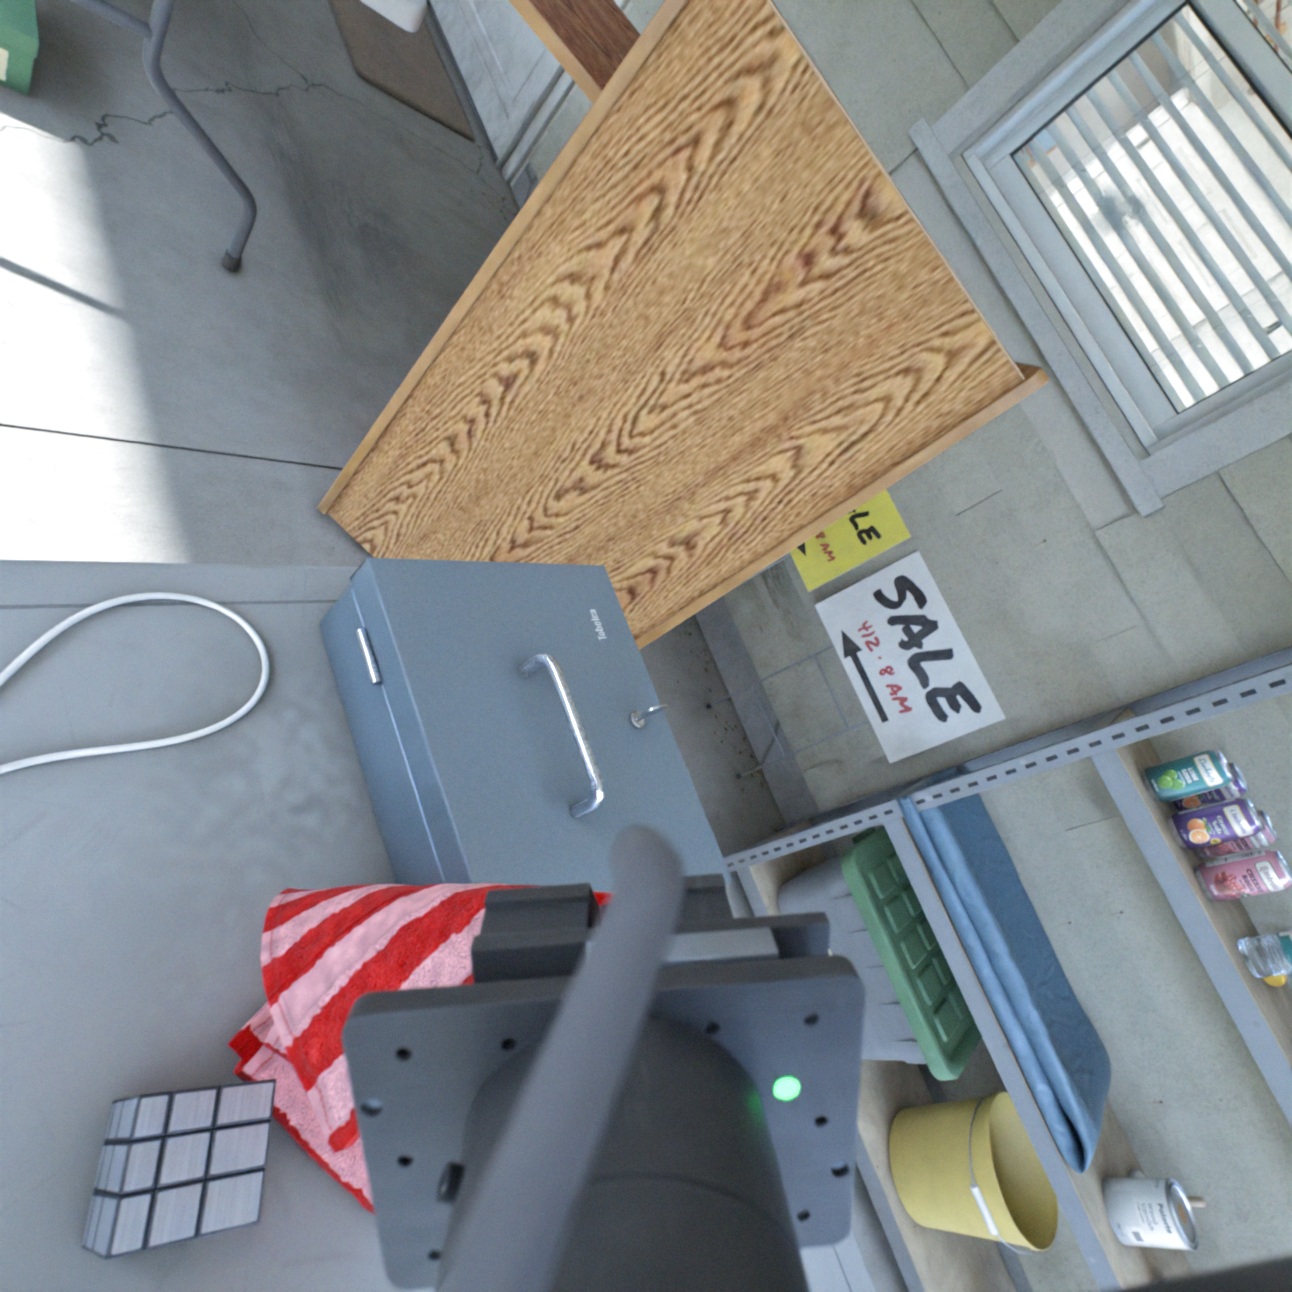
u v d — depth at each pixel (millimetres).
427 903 295
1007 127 1600
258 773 454
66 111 1448
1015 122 1595
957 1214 1509
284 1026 295
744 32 802
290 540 1377
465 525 1353
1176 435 1438
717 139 869
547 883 458
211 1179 314
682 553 1235
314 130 1982
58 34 1518
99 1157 333
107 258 1368
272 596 512
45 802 375
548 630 560
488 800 455
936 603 1750
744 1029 140
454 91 2648
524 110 2513
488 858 437
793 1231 118
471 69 2679
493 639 516
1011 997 1375
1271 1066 1126
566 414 1150
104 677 418
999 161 1638
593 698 562
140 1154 301
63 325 1252
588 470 1198
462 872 428
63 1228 316
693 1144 114
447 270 2131
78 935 361
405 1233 148
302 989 300
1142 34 1451
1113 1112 1573
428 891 305
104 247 1374
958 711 1725
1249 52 1330
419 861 459
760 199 892
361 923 306
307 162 1901
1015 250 1595
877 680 1824
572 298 1038
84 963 358
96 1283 316
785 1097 146
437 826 442
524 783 480
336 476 1519
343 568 565
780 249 917
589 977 52
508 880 440
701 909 166
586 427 1152
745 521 1160
